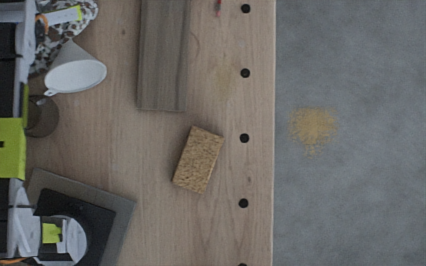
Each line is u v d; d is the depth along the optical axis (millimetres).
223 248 1309
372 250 2189
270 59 1309
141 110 1309
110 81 1309
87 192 1298
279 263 2189
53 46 1257
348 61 2189
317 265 2189
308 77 2189
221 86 1309
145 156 1309
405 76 2189
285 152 2189
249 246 1309
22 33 879
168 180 1309
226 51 1309
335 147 2189
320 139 2188
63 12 1052
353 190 2189
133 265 1309
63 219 1123
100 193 1298
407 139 2189
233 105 1309
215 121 1309
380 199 2189
